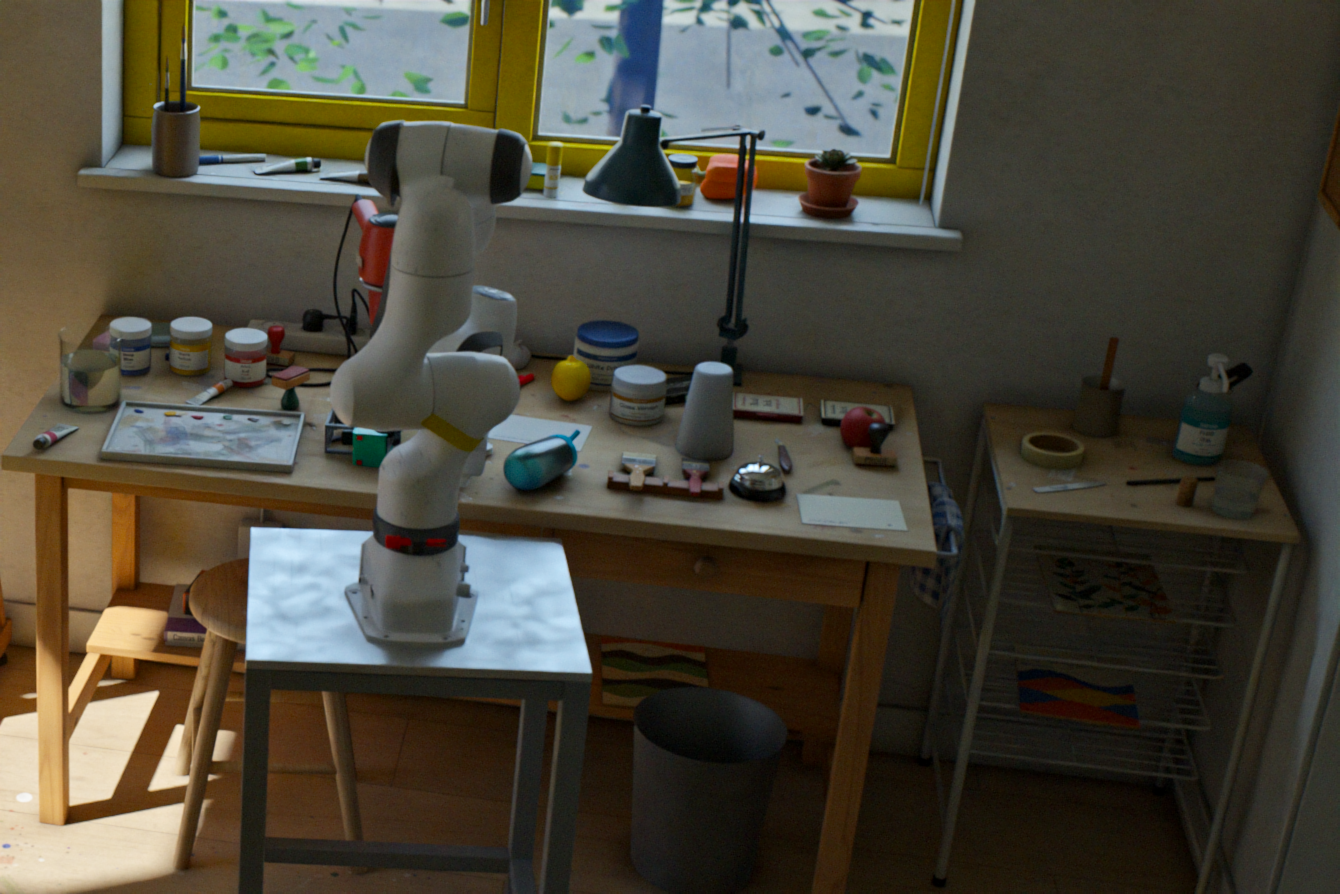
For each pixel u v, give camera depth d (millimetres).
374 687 3194
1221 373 3609
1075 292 3837
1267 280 3751
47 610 3890
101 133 4162
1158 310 3815
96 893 3890
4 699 4471
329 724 3864
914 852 3979
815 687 4090
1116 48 3661
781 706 4032
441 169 3113
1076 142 3736
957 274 3875
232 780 4203
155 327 4173
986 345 3913
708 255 3970
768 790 3799
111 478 3694
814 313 3965
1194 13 3610
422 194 3083
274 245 4167
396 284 3126
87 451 3736
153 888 3901
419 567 3241
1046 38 3681
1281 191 3688
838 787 3650
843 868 3708
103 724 4384
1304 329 3676
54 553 3839
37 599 3886
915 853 3976
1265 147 3666
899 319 3932
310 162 4138
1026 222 3810
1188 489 3548
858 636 3533
